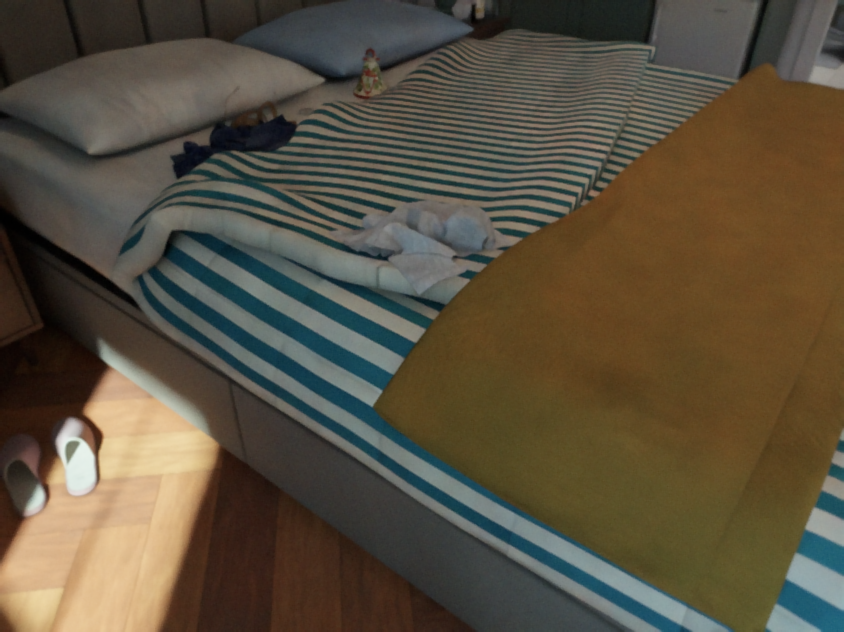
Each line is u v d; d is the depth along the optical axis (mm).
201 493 1464
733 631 694
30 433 1605
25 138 1589
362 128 1527
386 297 1012
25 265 1790
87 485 1459
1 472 1470
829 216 1211
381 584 1291
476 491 850
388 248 1006
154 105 1524
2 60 1708
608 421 769
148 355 1532
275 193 1176
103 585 1283
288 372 1019
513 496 796
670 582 699
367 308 990
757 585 666
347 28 2013
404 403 844
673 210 1231
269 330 1045
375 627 1220
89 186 1389
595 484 750
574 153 1372
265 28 2108
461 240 1055
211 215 1124
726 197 1281
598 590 787
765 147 1492
